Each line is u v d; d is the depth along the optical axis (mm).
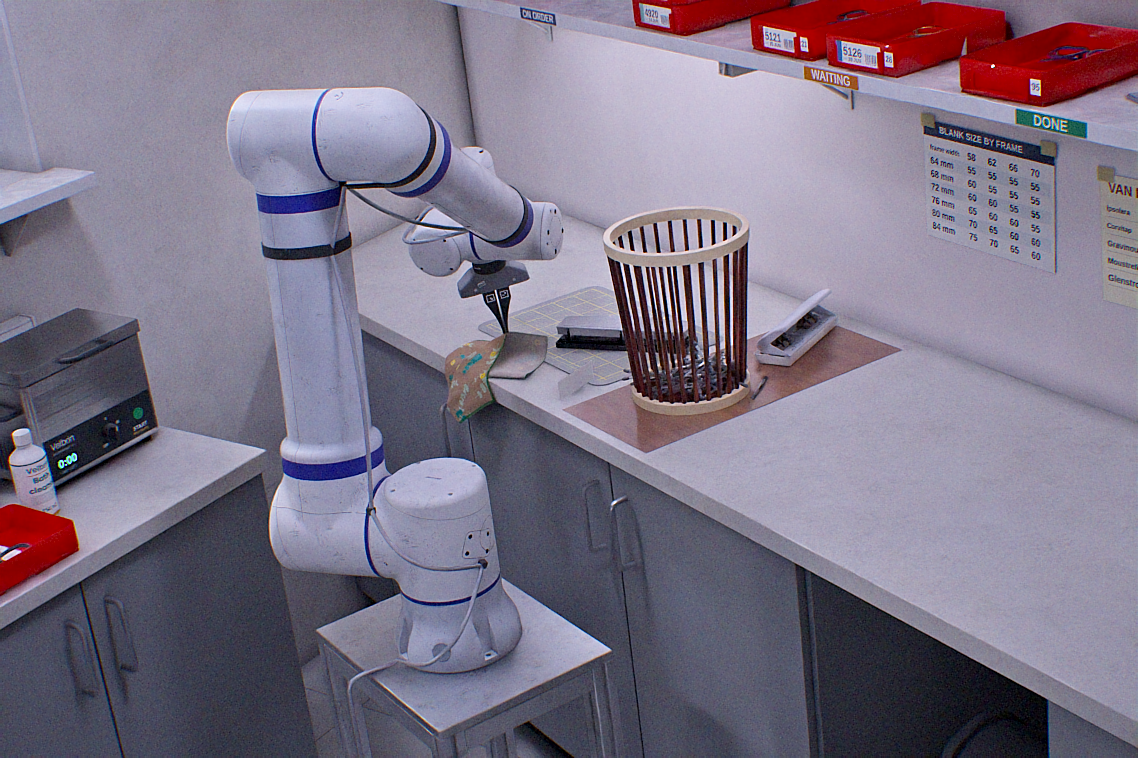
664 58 3735
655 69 3774
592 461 3194
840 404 3123
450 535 2725
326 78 4075
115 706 3043
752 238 3669
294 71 3991
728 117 3612
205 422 3917
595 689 2802
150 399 3293
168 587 3104
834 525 2731
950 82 2733
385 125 2576
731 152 3639
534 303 3746
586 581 3355
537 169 4312
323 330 2712
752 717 2999
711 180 3727
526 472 3427
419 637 2796
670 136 3803
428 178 2690
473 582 2767
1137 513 2659
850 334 3400
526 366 3434
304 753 3447
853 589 2609
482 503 2753
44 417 3106
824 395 3165
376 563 2779
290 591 4208
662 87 3773
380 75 4219
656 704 3271
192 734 3198
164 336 3789
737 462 2963
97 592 2977
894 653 2917
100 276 3630
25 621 2865
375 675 2811
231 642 3246
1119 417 2955
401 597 2828
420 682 2777
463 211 2874
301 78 4012
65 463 3154
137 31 3622
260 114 2639
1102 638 2368
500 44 4279
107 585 2993
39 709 2912
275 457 4107
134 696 3075
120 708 3053
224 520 3191
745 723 3024
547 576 3487
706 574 2983
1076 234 2921
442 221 3153
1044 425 2959
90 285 3613
